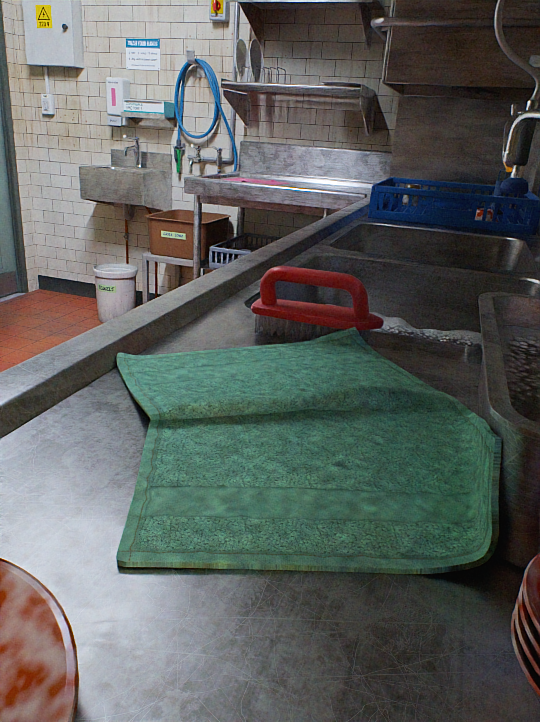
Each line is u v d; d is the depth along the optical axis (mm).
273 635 293
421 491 412
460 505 400
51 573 323
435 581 336
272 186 2483
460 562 341
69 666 242
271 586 325
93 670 268
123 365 590
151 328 674
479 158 2778
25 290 3820
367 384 584
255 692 263
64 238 3739
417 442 479
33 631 262
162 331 691
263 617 304
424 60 2147
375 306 1252
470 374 642
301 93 2976
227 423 489
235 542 351
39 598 275
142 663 273
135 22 3128
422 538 365
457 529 374
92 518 370
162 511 374
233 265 987
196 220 2686
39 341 3030
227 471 420
